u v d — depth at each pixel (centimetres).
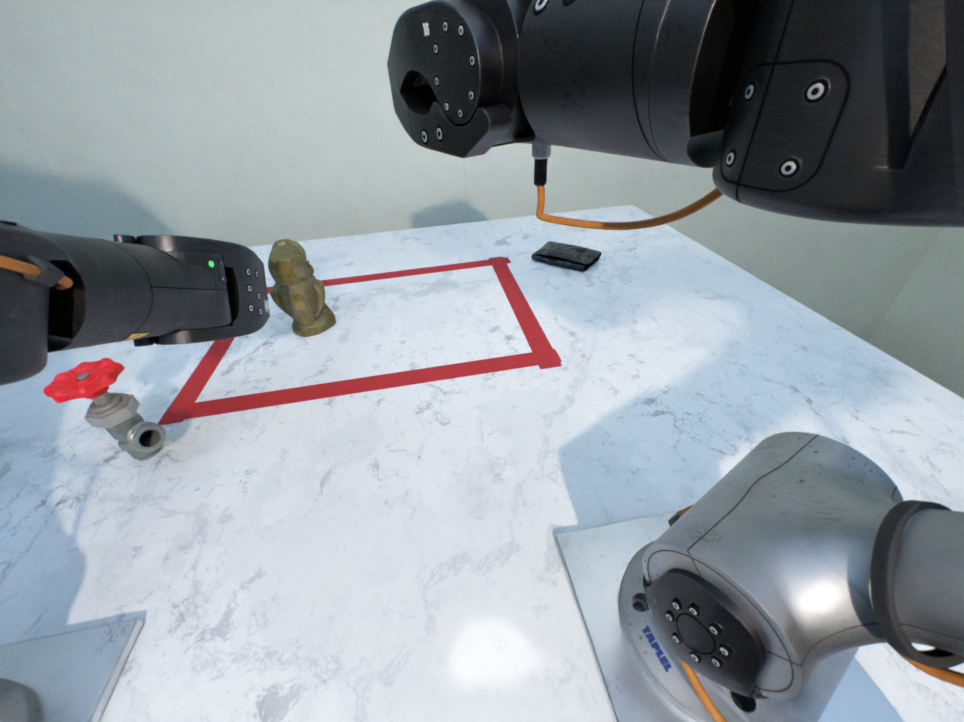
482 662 24.6
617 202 111.9
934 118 8.0
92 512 34.7
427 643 25.5
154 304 24.8
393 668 24.6
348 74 84.2
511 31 16.0
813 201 9.9
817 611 13.8
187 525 33.2
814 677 20.3
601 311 57.3
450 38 17.3
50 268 17.5
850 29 8.2
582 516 32.0
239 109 84.5
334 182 96.2
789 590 14.2
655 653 22.6
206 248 30.9
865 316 159.3
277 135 88.5
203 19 75.4
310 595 28.3
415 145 94.5
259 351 53.7
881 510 14.3
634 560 27.1
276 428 41.8
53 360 54.6
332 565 29.9
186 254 28.8
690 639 15.9
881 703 21.4
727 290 60.2
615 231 82.6
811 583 14.1
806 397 41.3
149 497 35.7
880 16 7.8
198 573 29.9
